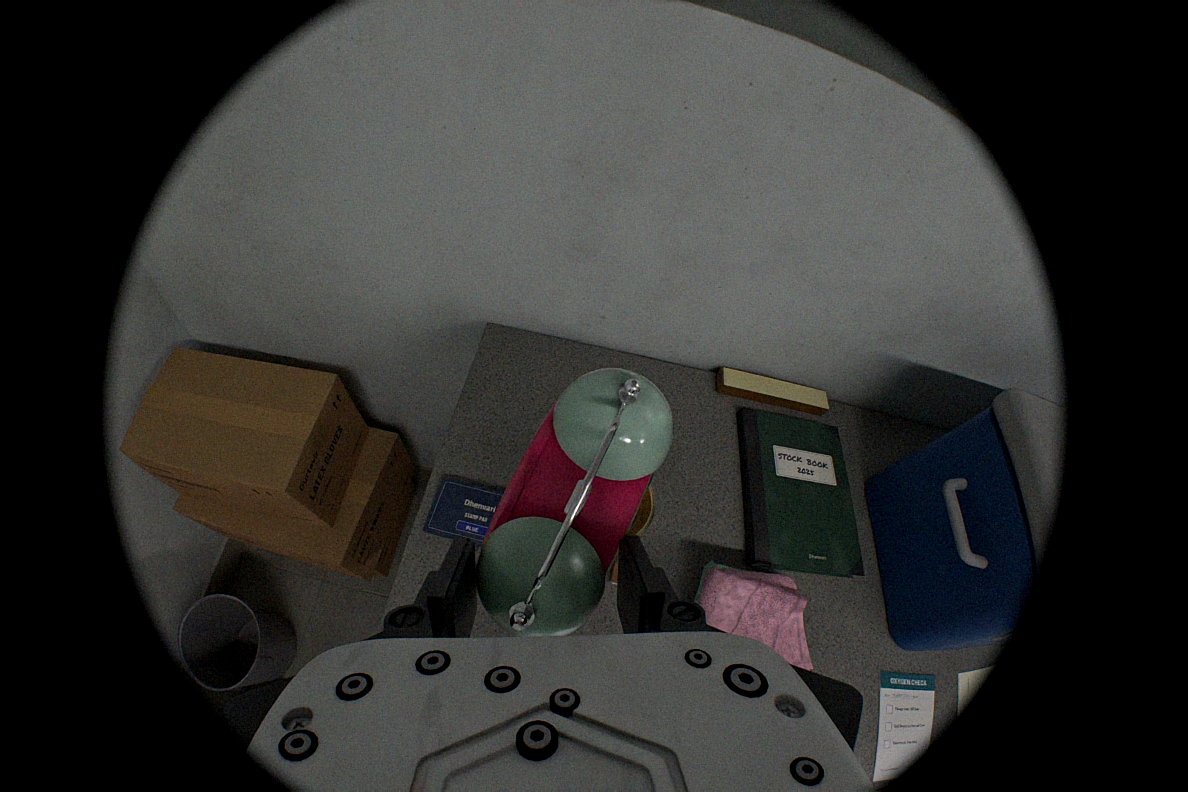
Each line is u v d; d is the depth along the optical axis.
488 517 0.508
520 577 0.134
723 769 0.053
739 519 0.577
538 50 0.362
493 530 0.162
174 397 0.707
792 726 0.061
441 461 0.550
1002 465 0.410
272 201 0.542
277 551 0.935
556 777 0.053
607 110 0.403
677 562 0.533
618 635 0.083
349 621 1.159
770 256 0.520
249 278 0.686
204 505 0.836
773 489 0.589
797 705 0.067
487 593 0.139
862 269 0.509
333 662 0.072
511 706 0.064
